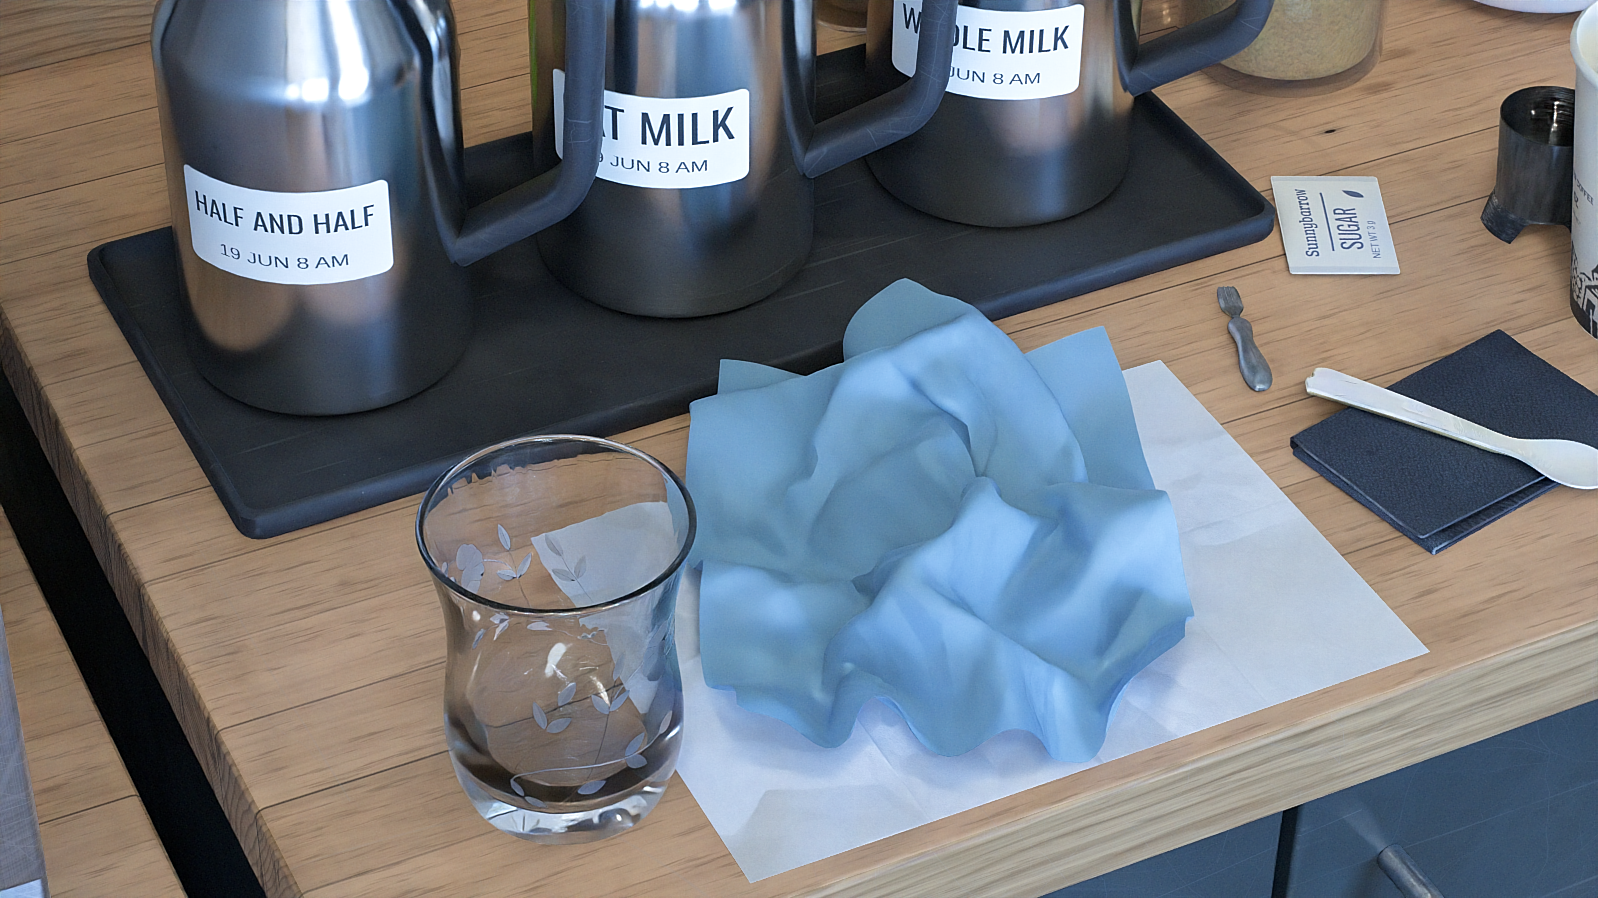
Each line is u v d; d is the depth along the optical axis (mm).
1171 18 1398
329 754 1060
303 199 1123
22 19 1342
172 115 1128
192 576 1124
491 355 1211
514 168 1301
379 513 1150
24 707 1133
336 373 1168
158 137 1322
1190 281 1257
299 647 1098
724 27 1155
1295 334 1233
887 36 1249
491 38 1380
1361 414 1190
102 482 1161
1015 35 1219
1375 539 1146
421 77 1120
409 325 1170
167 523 1144
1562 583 1130
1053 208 1270
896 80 1254
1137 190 1295
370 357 1168
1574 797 1208
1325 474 1168
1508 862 1213
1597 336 1232
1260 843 1141
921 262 1258
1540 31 1394
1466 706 1109
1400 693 1090
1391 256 1267
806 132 1215
